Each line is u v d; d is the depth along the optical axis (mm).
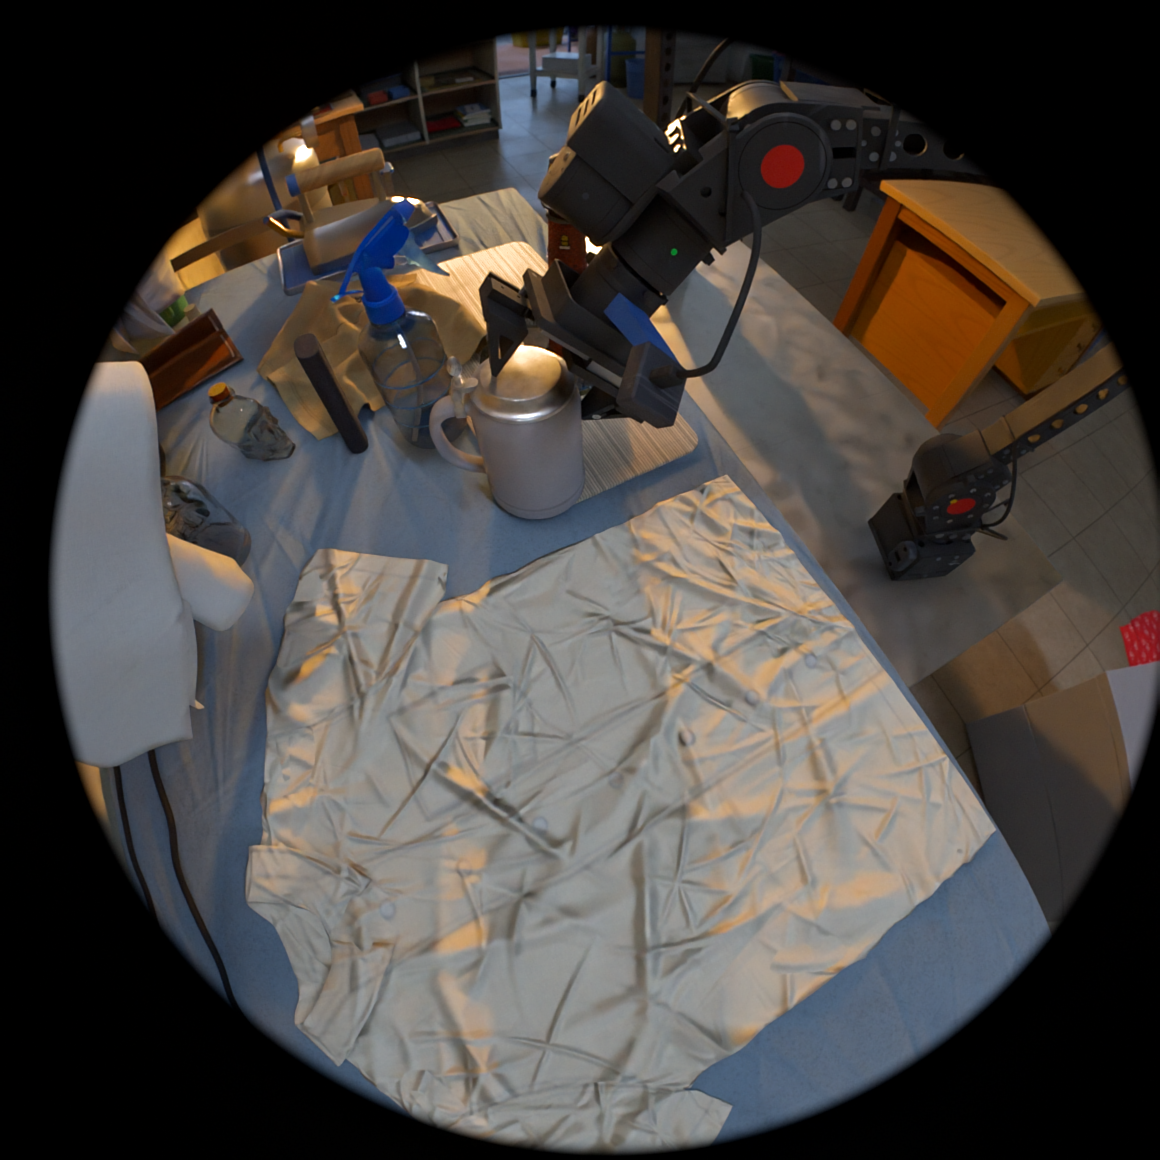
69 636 208
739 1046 291
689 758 378
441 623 420
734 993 310
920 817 365
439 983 304
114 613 231
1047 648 1331
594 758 378
